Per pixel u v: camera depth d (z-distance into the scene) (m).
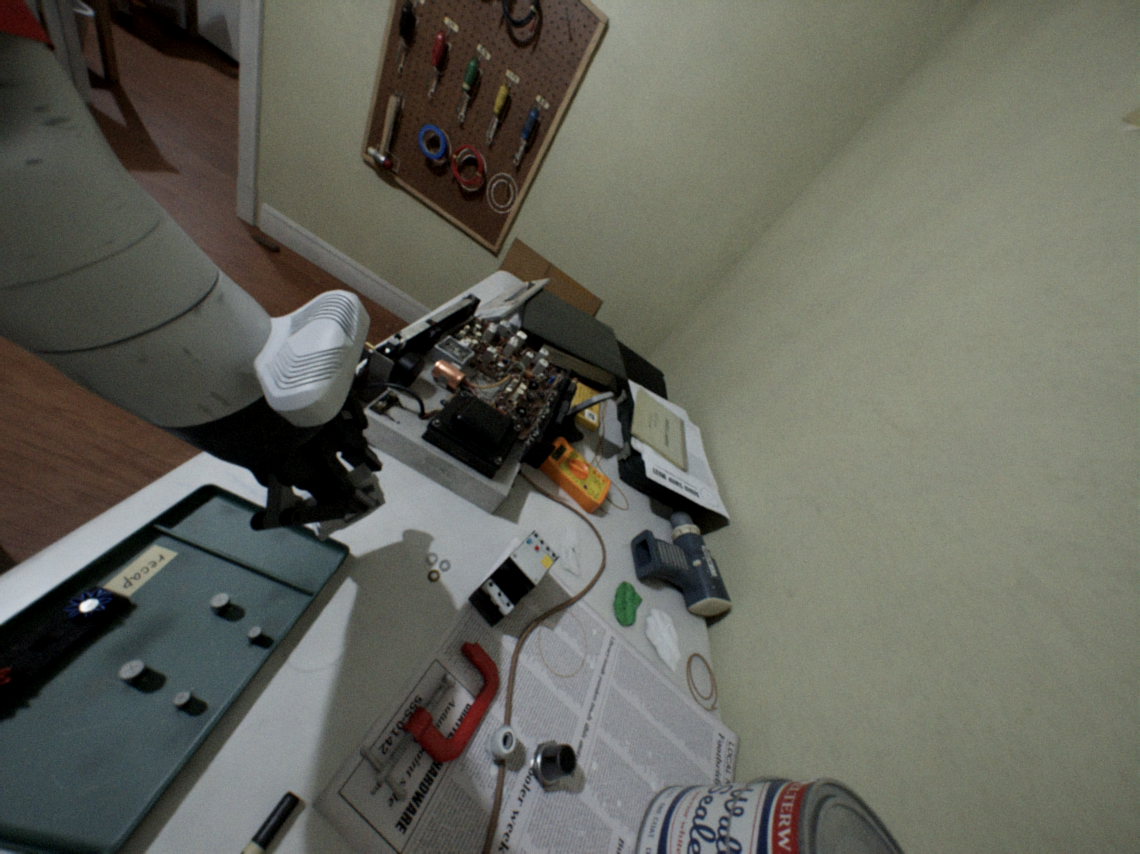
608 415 0.892
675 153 1.278
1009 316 0.480
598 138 1.288
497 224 1.493
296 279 1.591
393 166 1.428
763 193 1.305
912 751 0.342
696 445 0.854
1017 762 0.291
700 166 1.289
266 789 0.243
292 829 0.238
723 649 0.565
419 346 0.561
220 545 0.312
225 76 2.572
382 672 0.318
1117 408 0.351
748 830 0.277
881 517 0.477
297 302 1.502
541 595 0.456
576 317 1.023
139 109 1.768
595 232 1.469
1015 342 0.457
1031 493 0.369
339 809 0.254
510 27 1.143
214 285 0.153
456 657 0.357
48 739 0.210
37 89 0.106
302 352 0.169
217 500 0.332
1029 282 0.482
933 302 0.589
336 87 1.322
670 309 1.604
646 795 0.371
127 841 0.203
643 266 1.517
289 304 1.470
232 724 0.253
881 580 0.438
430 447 0.450
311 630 0.310
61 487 0.764
